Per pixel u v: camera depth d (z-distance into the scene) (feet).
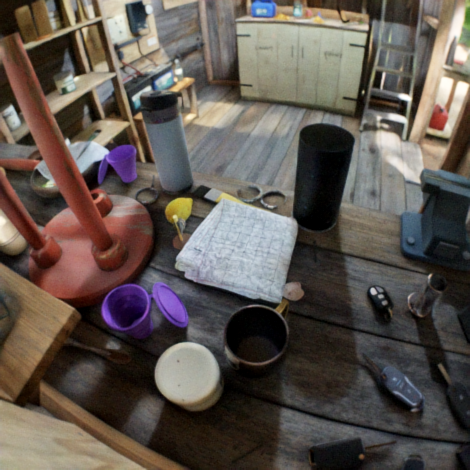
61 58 5.204
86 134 6.249
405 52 6.647
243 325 1.462
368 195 6.377
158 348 1.495
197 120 9.318
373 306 1.570
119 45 6.486
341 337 1.466
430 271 1.680
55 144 1.139
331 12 7.818
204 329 1.563
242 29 8.149
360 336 1.456
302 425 1.179
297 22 7.383
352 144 1.628
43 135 1.080
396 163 7.170
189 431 1.192
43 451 0.441
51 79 5.158
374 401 1.209
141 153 7.162
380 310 1.503
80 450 0.608
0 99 4.230
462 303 1.494
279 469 1.046
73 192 1.322
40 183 2.530
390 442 1.028
